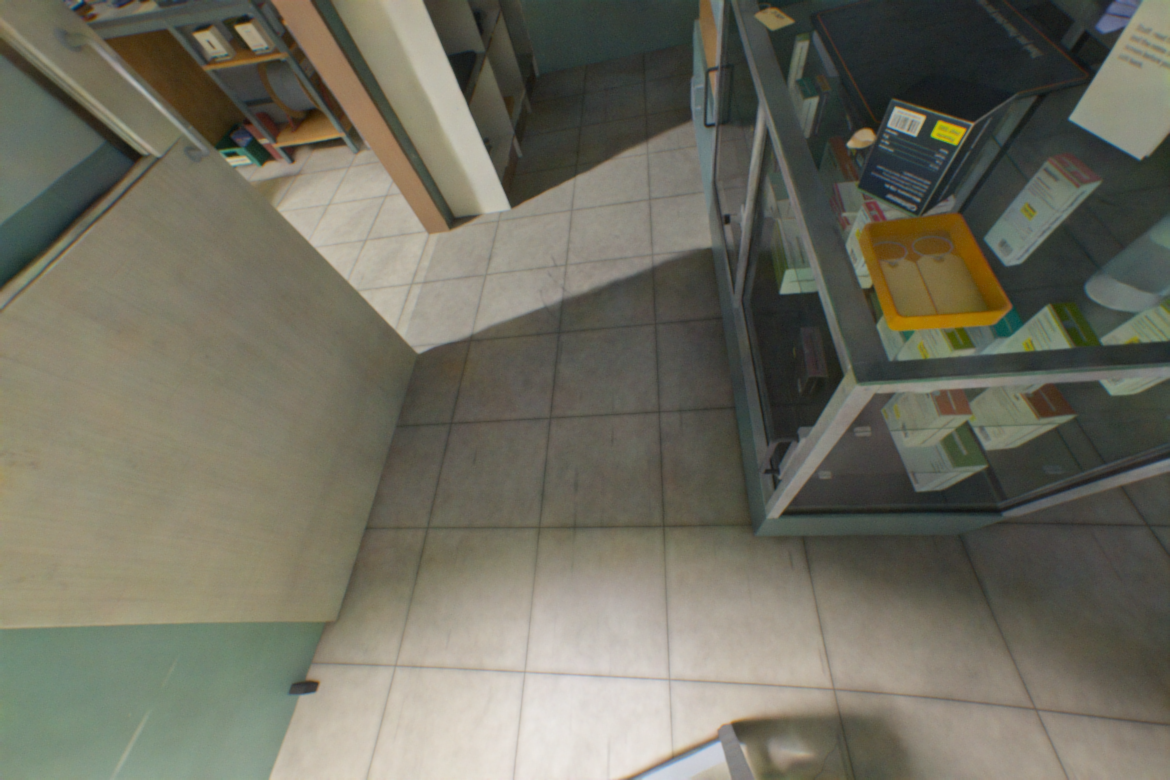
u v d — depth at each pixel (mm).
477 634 1221
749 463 1143
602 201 2125
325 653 1272
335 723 1175
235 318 1062
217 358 1015
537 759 1052
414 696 1171
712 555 1213
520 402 1602
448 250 2154
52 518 759
